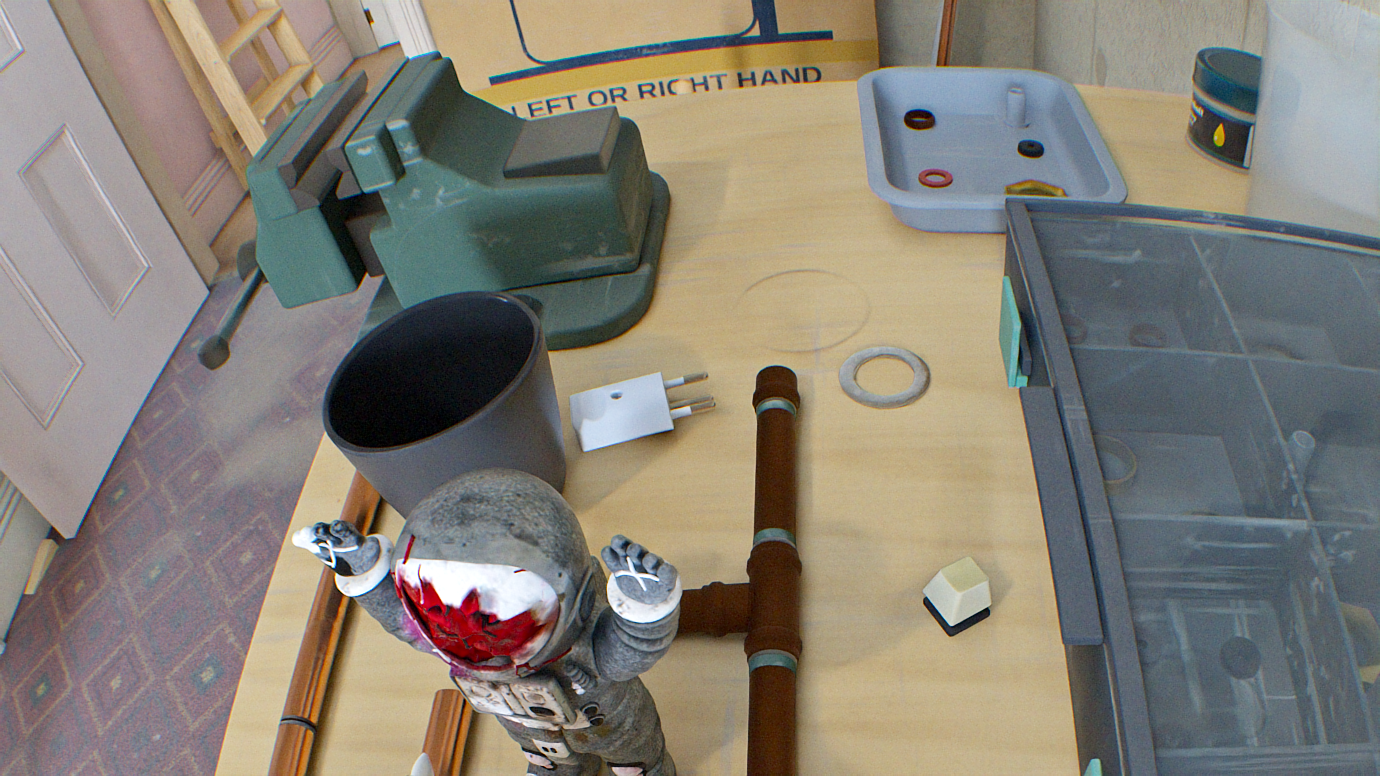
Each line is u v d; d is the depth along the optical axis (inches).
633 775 11.54
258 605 57.42
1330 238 13.19
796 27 53.37
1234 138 17.09
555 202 15.18
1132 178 17.86
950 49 51.75
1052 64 52.63
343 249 16.06
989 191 17.61
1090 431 11.40
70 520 63.27
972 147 18.51
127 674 56.79
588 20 52.71
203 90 72.25
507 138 15.60
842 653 13.26
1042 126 18.83
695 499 14.76
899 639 13.25
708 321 16.66
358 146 13.16
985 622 13.22
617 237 15.97
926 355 15.66
